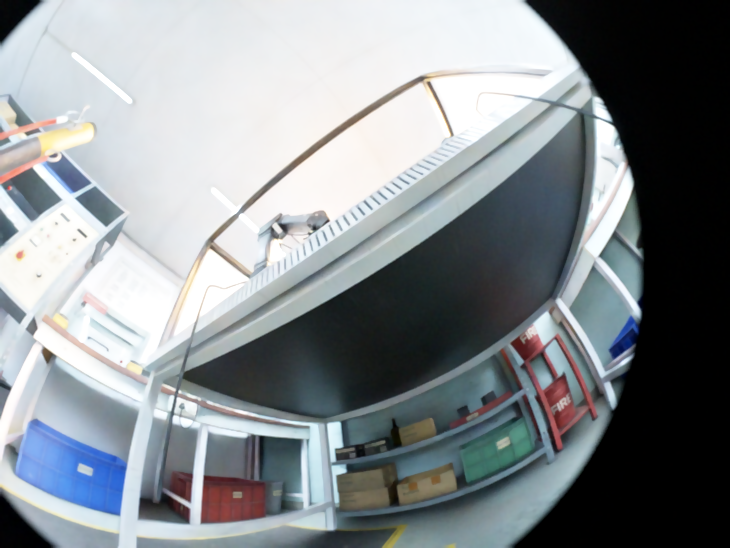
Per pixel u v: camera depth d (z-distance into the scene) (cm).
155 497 70.1
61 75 67.4
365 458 83.6
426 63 93.4
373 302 38.9
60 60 54.8
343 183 171.5
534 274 36.8
